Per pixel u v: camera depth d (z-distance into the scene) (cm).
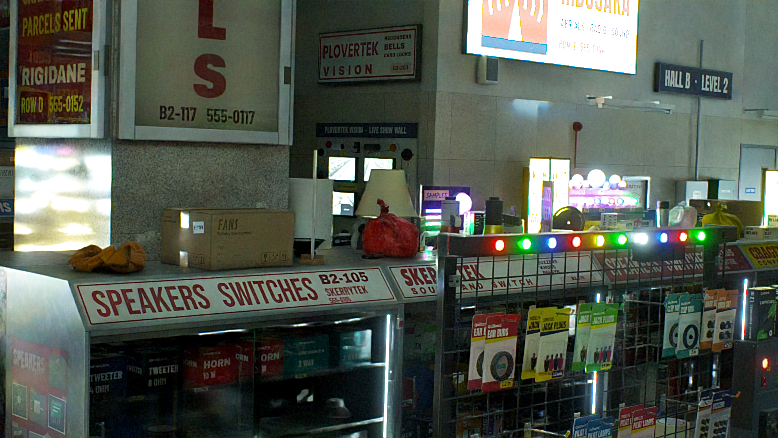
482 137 1042.9
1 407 380.0
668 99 1243.7
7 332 375.3
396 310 421.7
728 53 1322.2
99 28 396.8
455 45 1011.3
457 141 1020.7
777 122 1410.0
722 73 1304.6
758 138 1380.7
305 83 1134.6
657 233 280.3
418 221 485.9
